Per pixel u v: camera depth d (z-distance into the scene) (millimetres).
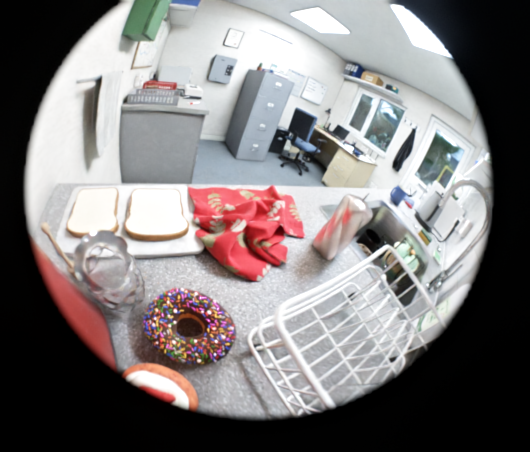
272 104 2290
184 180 1283
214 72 2146
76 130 298
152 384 52
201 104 1121
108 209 224
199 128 1087
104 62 329
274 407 82
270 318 145
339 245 318
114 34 285
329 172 2793
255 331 168
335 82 3041
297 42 2252
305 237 377
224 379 112
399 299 368
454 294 136
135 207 256
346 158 2498
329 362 150
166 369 81
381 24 832
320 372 135
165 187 341
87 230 175
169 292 159
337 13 1067
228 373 121
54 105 153
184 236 268
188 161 1202
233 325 151
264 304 226
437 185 785
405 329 195
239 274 248
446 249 554
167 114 933
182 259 245
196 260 253
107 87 362
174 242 252
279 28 1991
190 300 160
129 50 523
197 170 2091
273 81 2067
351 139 3115
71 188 228
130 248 208
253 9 1635
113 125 529
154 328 116
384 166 2533
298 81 2788
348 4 793
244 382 114
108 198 241
